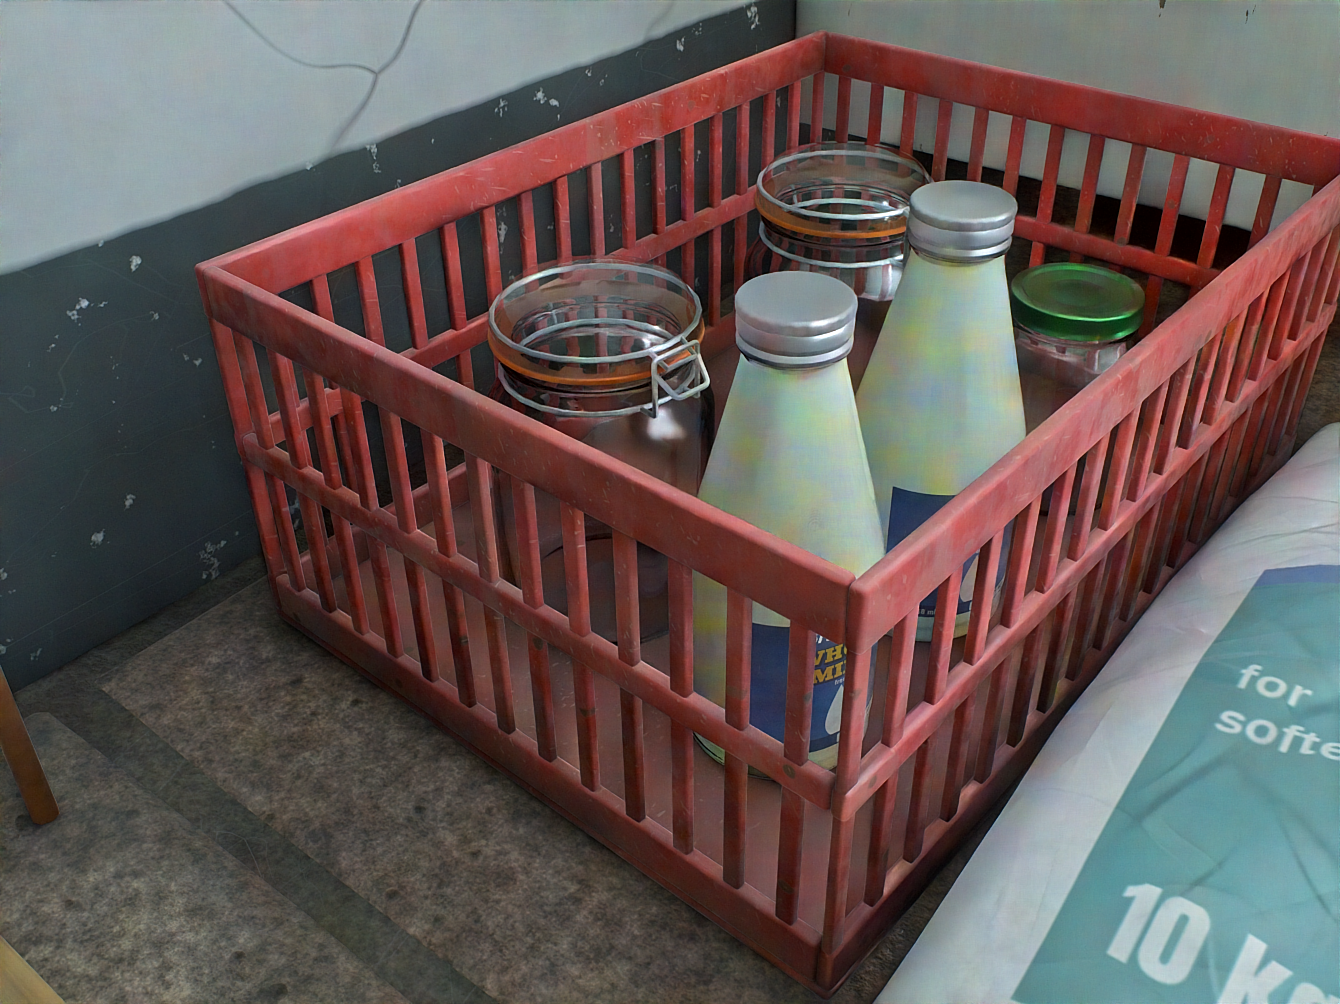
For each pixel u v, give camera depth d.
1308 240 0.524
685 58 0.741
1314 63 0.633
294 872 0.472
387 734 0.524
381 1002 0.425
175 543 0.581
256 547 0.619
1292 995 0.321
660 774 0.496
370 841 0.480
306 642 0.571
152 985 0.431
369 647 0.532
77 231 0.494
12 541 0.518
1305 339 0.586
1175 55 0.673
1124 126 0.635
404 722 0.530
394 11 0.574
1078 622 0.490
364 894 0.463
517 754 0.486
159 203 0.517
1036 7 0.707
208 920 0.451
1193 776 0.372
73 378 0.514
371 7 0.563
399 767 0.509
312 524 0.519
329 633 0.552
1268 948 0.329
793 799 0.383
